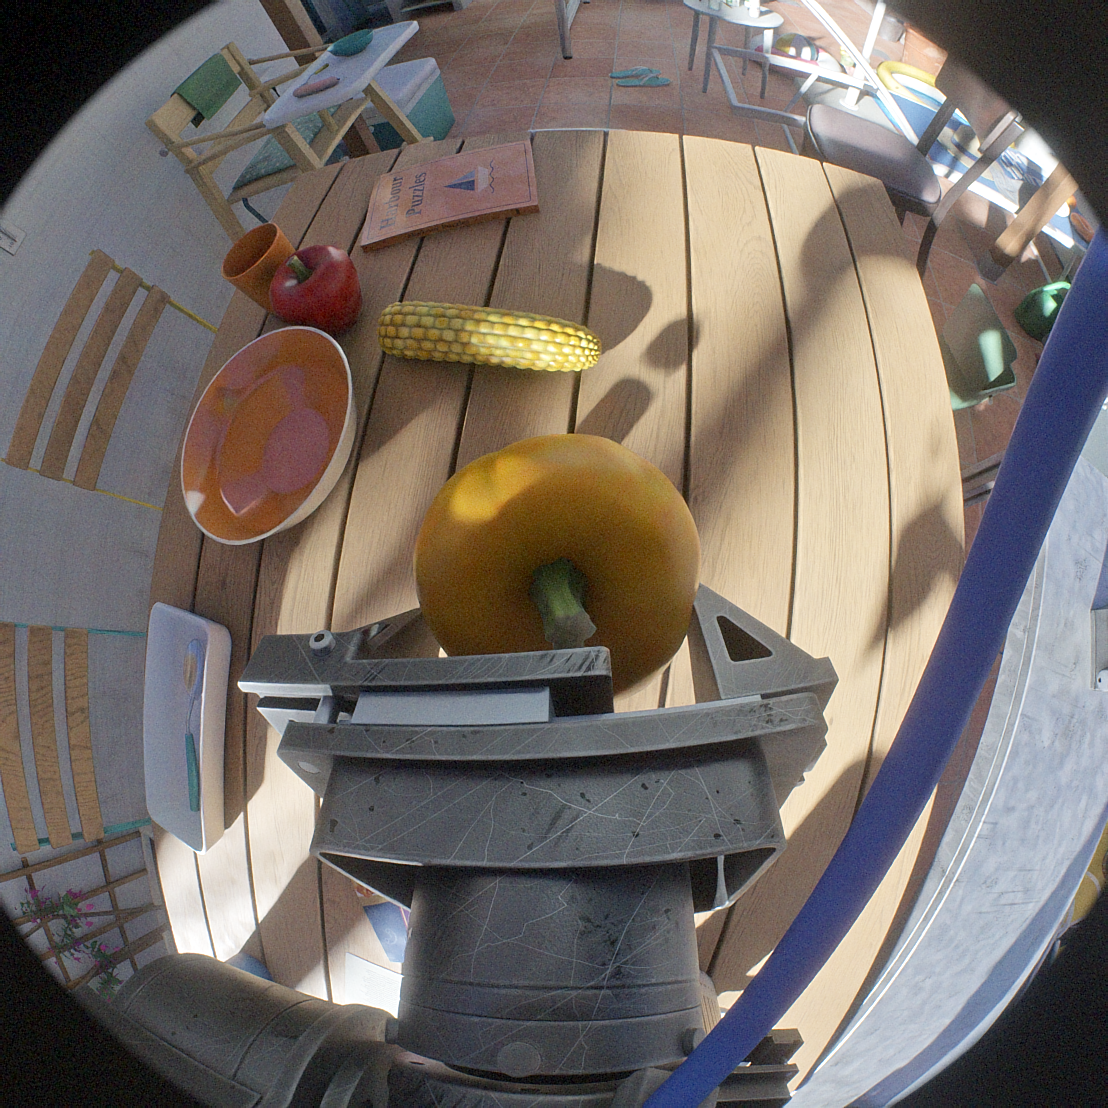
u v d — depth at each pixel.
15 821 0.314
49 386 0.435
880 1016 0.254
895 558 0.307
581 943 0.054
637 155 0.389
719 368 0.345
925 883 0.316
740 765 0.070
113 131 0.434
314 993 0.314
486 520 0.112
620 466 0.115
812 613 0.312
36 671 0.424
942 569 0.299
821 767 0.295
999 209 1.031
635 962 0.052
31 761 0.550
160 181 0.663
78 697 0.501
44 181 0.338
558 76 1.385
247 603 0.374
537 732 0.078
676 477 0.338
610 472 0.112
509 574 0.121
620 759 0.073
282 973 0.321
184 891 0.348
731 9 0.843
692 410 0.345
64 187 0.400
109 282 0.657
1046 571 0.303
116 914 0.619
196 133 0.682
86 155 0.406
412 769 0.078
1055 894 0.229
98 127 0.386
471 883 0.064
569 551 0.121
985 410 0.976
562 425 0.355
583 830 0.066
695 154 0.381
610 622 0.122
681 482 0.338
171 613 0.367
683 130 1.244
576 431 0.353
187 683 0.360
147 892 0.819
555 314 0.370
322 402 0.376
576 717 0.088
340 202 0.436
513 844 0.065
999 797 0.281
